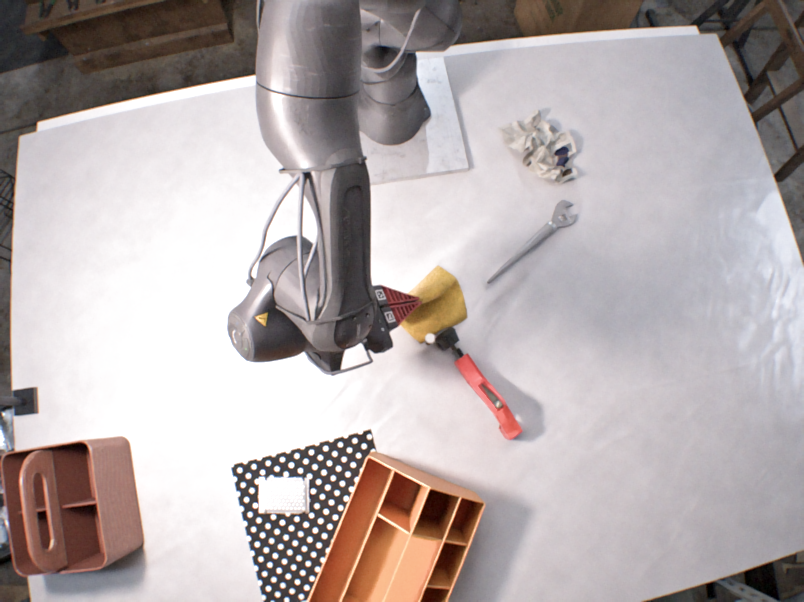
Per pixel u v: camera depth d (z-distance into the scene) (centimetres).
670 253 107.7
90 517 93.4
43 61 209.2
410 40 77.4
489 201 110.3
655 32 121.0
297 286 60.5
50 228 109.4
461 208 109.9
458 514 96.0
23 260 107.8
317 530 95.6
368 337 79.9
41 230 109.3
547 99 115.9
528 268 107.0
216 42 207.3
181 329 104.3
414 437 99.6
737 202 110.4
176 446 99.1
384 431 99.8
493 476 97.9
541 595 92.7
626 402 100.8
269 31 44.5
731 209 110.0
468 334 104.0
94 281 106.6
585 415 100.3
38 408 100.4
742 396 100.8
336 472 98.0
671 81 117.4
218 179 111.7
